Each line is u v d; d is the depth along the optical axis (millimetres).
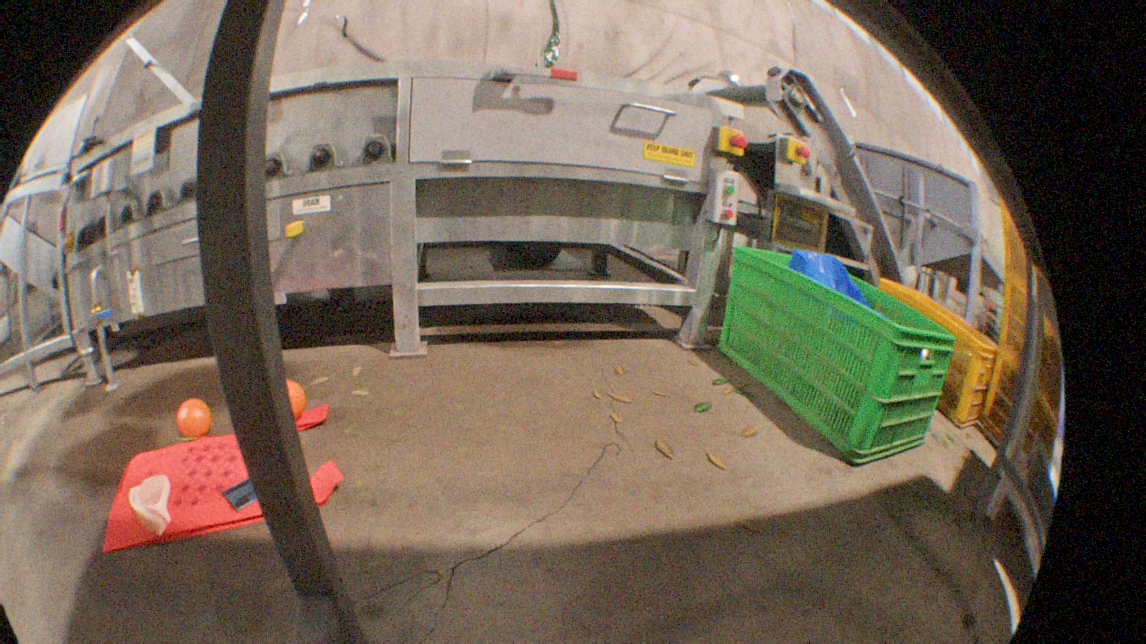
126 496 557
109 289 821
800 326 950
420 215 992
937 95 117
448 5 1667
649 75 2005
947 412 909
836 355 758
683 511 639
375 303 1497
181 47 867
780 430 846
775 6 1643
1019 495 339
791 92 900
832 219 1292
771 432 839
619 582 525
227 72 122
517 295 1076
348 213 911
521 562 554
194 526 525
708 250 1082
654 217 1076
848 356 722
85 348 866
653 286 1133
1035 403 456
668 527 610
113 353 1150
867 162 1427
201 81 1140
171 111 638
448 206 992
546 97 840
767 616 455
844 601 448
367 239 949
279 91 726
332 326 1291
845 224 1154
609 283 1125
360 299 1537
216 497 590
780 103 956
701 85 1319
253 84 132
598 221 1064
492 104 834
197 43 985
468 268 1967
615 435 820
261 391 204
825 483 684
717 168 970
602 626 467
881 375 634
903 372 627
